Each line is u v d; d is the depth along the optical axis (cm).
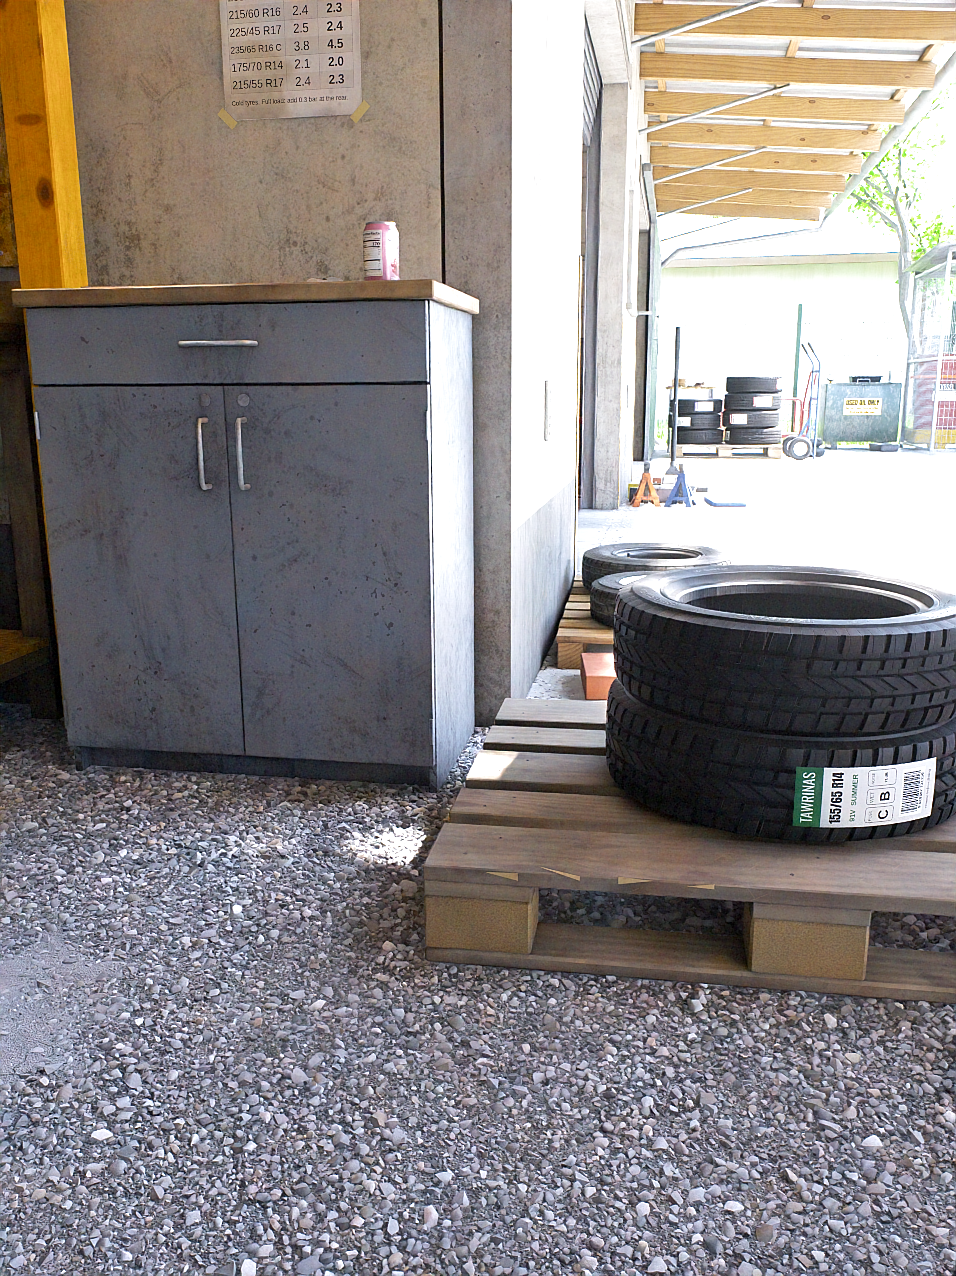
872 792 143.9
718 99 850.5
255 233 230.0
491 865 141.9
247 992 139.0
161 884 170.1
